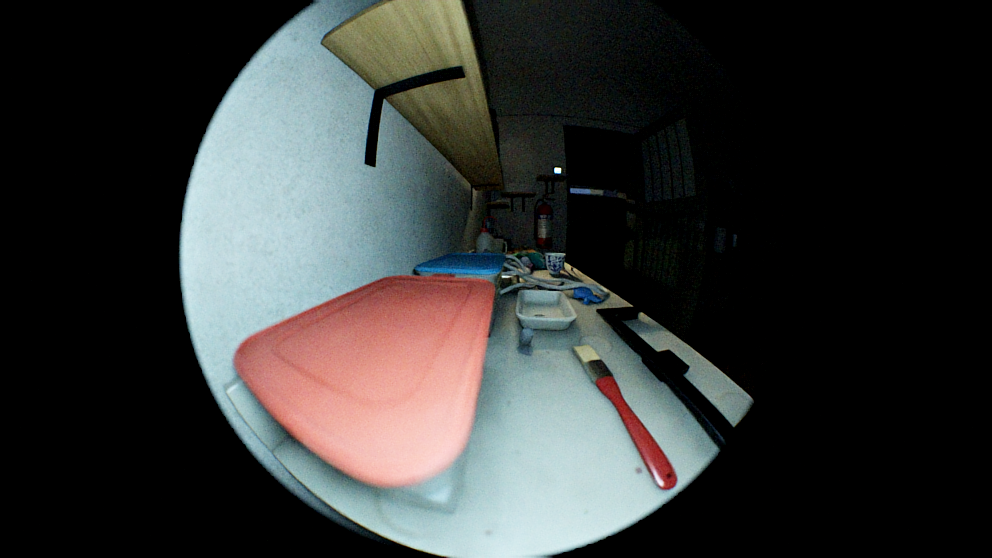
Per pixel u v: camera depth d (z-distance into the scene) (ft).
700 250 2.607
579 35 2.722
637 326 0.840
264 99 0.193
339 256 0.597
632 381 0.478
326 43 0.263
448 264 0.957
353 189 0.644
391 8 0.227
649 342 0.674
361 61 0.411
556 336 0.859
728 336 2.794
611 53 3.096
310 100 0.345
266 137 0.249
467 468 0.272
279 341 0.193
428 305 0.422
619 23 1.914
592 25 2.271
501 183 2.612
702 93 2.847
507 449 0.323
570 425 0.372
